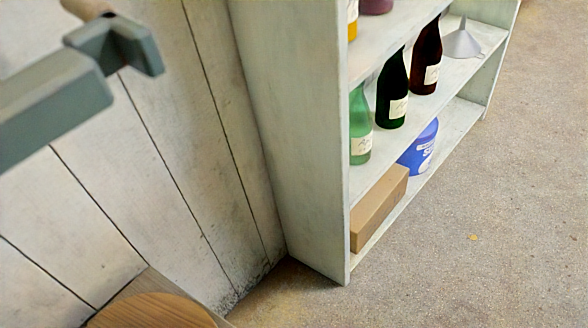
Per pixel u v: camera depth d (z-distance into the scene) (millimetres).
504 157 1530
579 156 1506
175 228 867
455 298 1227
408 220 1402
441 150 1471
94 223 694
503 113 1665
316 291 1276
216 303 1160
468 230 1361
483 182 1471
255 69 757
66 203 632
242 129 879
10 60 474
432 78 1113
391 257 1325
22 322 668
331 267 1222
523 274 1253
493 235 1342
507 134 1596
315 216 1042
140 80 632
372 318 1211
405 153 1325
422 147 1304
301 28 619
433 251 1326
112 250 756
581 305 1177
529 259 1281
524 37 1956
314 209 1018
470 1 1331
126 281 826
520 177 1471
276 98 783
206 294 1094
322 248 1160
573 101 1678
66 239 664
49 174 587
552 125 1607
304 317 1229
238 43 731
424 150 1319
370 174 1013
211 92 761
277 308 1252
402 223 1397
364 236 1221
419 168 1387
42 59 304
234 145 884
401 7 810
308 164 885
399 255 1327
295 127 815
